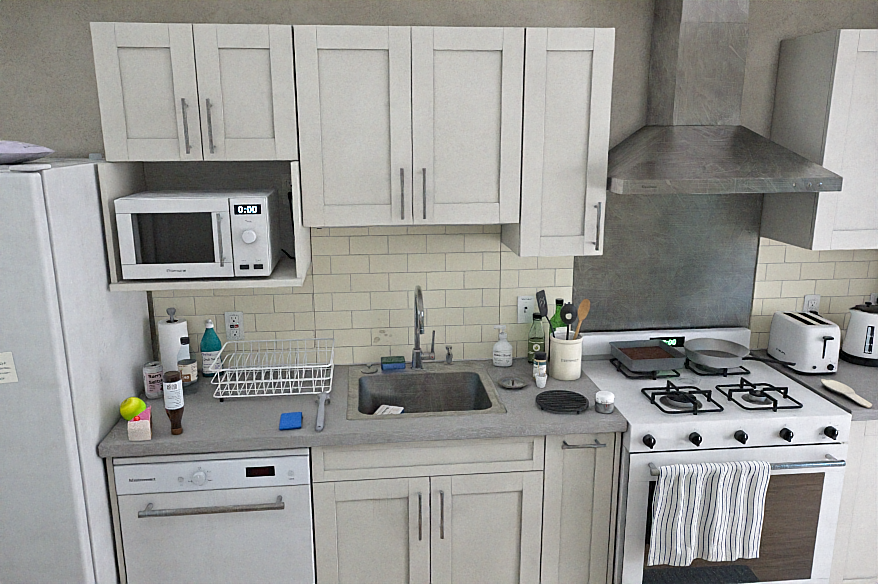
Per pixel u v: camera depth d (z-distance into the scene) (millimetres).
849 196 2428
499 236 2657
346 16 2427
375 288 2656
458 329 2728
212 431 2127
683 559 2220
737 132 2386
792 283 2827
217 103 2138
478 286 2695
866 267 2844
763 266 2797
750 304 2835
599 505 2302
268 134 2182
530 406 2305
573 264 2723
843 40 2290
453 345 2742
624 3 2512
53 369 1818
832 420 2250
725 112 2402
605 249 2717
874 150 2398
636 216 2698
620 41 2542
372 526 2244
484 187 2290
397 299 2675
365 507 2226
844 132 2364
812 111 2428
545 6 2487
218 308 2612
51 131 2417
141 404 2196
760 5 2563
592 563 2352
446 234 2635
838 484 2302
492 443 2210
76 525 1926
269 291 2617
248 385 2503
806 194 2471
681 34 2325
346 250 2610
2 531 1908
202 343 2554
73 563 1951
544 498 2275
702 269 2778
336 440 2110
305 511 2185
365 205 2257
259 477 2138
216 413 2260
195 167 2477
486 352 2763
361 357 2714
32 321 1784
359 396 2462
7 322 1778
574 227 2353
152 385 2365
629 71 2571
